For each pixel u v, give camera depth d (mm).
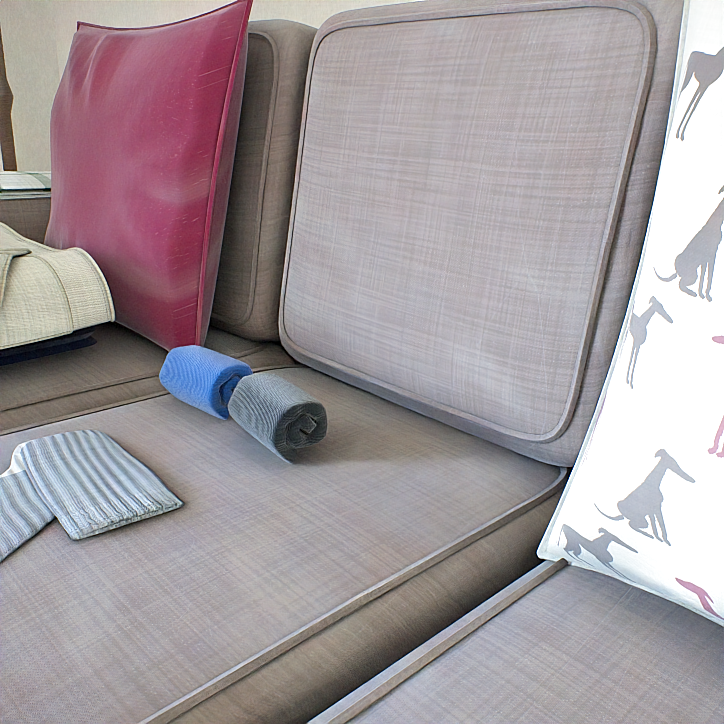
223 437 635
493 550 513
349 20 720
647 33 511
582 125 545
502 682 372
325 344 773
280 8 1273
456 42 624
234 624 409
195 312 816
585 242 551
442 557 487
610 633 409
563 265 563
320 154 758
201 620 409
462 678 377
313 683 395
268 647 397
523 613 432
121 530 488
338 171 737
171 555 462
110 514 491
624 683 371
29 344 778
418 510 533
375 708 361
